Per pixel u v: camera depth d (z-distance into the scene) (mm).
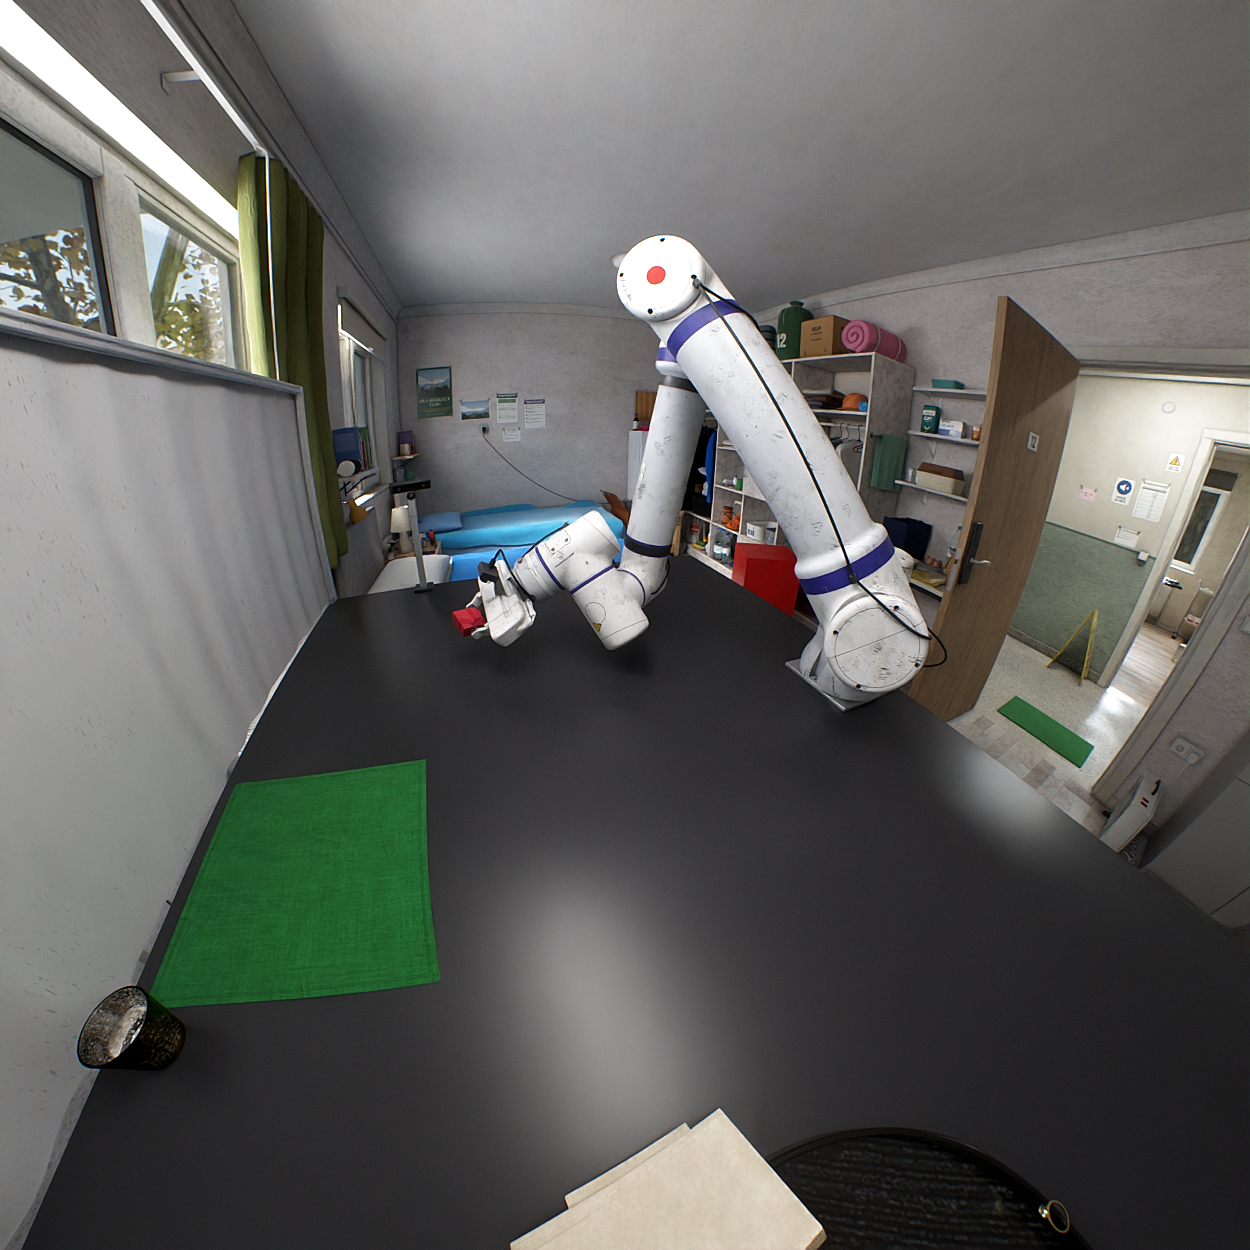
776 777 580
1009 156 682
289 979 263
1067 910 304
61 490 221
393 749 600
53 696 209
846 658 548
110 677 287
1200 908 672
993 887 361
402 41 503
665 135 989
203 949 257
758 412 492
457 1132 185
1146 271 759
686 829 501
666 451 728
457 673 811
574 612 1087
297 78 520
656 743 652
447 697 737
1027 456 1263
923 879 395
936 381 1826
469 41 543
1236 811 623
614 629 768
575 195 1440
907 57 490
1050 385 1133
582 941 361
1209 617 854
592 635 975
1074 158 576
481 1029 267
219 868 346
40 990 123
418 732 643
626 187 1374
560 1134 193
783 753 627
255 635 669
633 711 725
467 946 342
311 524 1013
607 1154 182
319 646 881
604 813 523
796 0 417
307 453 923
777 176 1170
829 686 749
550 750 629
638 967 336
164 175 407
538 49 596
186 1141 122
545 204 1511
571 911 393
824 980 308
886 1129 164
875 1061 227
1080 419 2067
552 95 779
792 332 2602
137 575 344
